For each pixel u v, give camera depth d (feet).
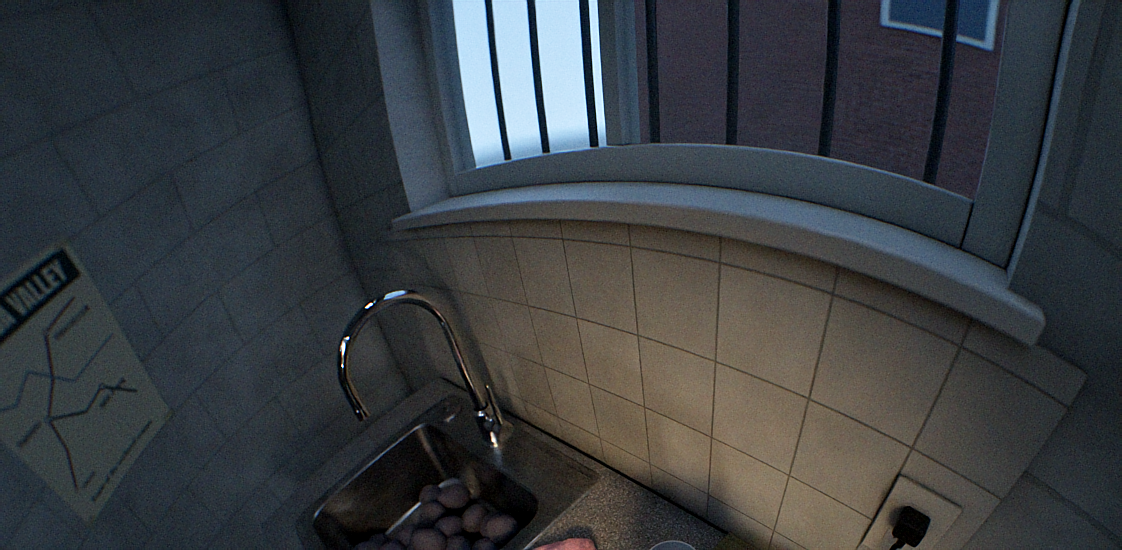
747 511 1.822
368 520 2.613
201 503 2.283
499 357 2.198
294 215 1.778
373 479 2.516
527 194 1.225
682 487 2.011
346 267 2.582
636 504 2.156
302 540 2.061
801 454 1.392
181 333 1.401
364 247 2.264
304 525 2.139
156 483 1.701
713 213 0.843
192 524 2.239
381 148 1.275
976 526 1.101
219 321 1.724
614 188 1.109
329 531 2.318
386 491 2.652
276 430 2.815
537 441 2.445
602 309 1.448
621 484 2.238
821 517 1.548
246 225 1.415
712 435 1.611
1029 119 0.372
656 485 2.148
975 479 1.005
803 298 0.972
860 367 1.019
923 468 1.106
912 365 0.914
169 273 0.974
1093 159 0.262
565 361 1.843
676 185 1.104
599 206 0.993
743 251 0.964
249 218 1.395
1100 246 0.397
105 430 0.959
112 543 1.288
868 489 1.304
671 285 1.190
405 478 2.748
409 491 2.828
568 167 1.282
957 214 0.734
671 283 1.184
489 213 1.234
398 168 1.370
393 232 1.840
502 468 2.329
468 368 2.011
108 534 1.225
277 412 2.742
